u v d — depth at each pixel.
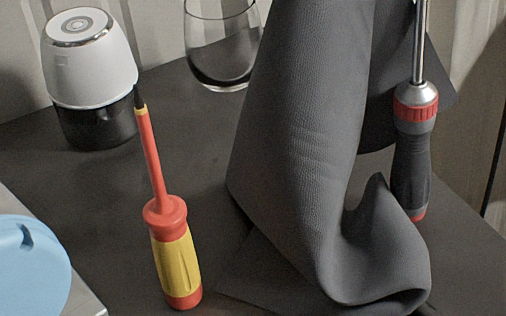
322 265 0.561
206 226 0.680
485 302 0.597
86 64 0.699
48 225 0.699
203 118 0.791
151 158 0.521
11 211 0.423
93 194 0.723
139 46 0.868
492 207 1.417
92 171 0.747
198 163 0.742
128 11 0.837
